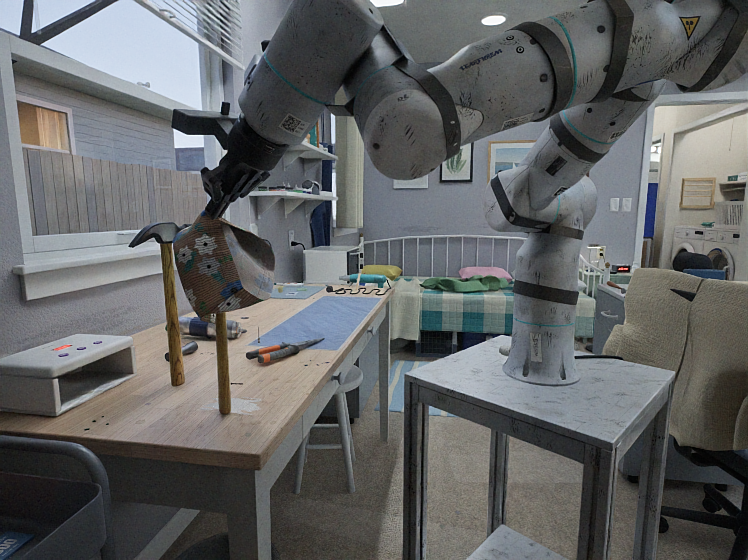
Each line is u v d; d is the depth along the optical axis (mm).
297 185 2617
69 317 1083
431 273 4243
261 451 656
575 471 1917
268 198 2066
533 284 890
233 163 603
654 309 1420
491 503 1299
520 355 927
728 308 1156
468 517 1629
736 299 1145
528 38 475
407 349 3616
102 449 695
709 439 1187
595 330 2196
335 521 1608
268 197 2066
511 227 848
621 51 472
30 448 644
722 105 4302
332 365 1030
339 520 1613
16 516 663
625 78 497
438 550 1470
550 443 745
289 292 1927
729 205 4345
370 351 2564
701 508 1677
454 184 4114
